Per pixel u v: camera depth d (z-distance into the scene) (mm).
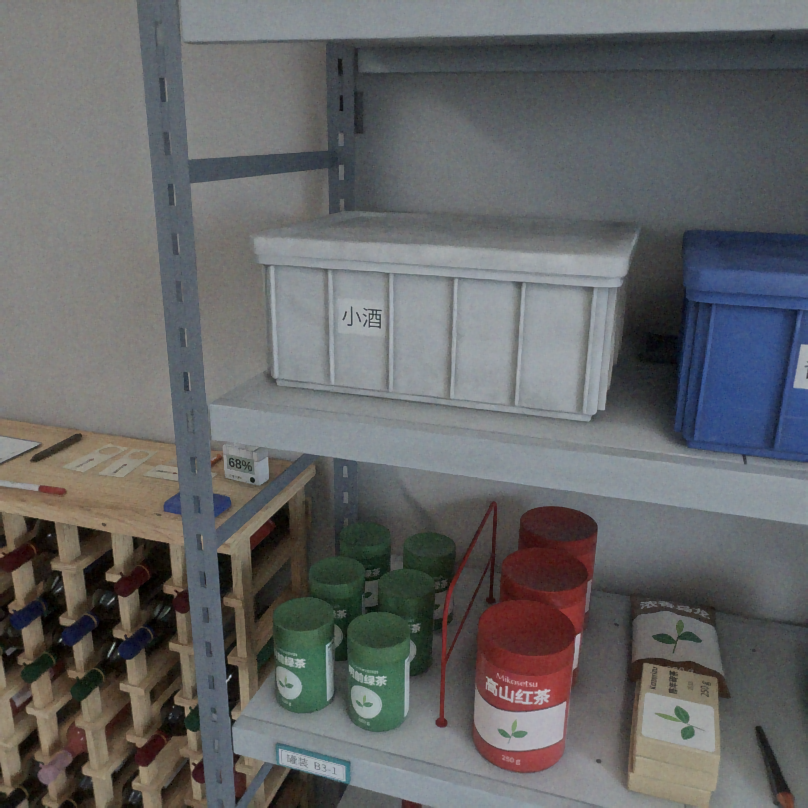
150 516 1257
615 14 645
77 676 1372
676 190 1139
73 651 1476
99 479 1385
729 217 1128
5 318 1595
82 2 1334
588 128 1150
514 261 790
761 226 1119
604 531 1334
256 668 1351
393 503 1446
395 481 1430
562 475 782
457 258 807
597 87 1129
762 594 1283
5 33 1398
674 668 1089
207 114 1326
